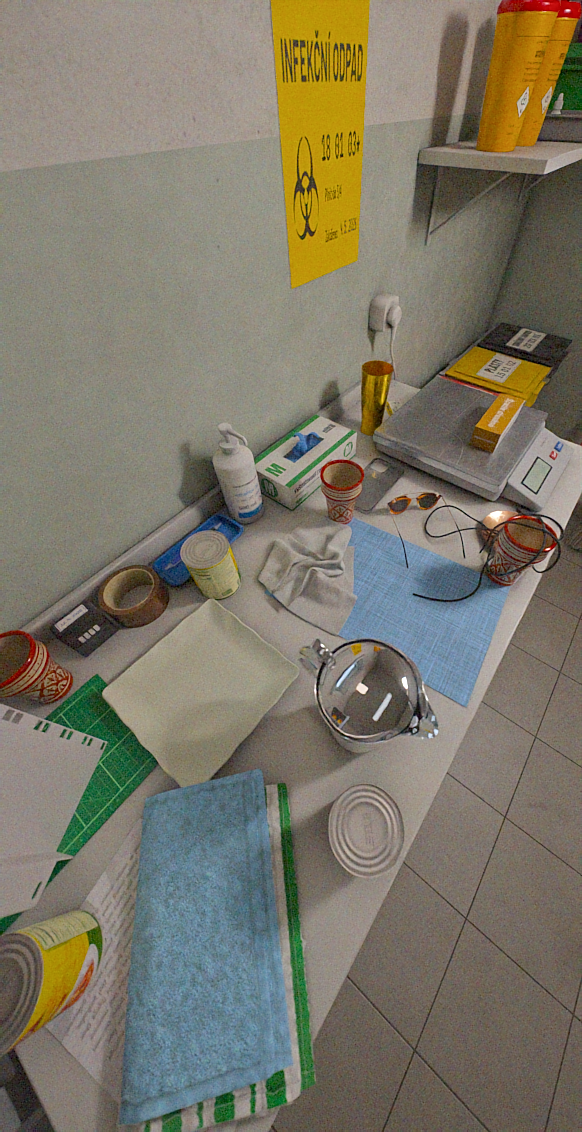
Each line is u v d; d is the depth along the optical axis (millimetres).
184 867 393
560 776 1222
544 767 1239
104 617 554
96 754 469
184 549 567
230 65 415
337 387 909
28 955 301
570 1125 804
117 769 469
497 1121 809
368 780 462
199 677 537
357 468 658
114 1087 318
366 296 824
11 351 384
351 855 341
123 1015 344
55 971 306
